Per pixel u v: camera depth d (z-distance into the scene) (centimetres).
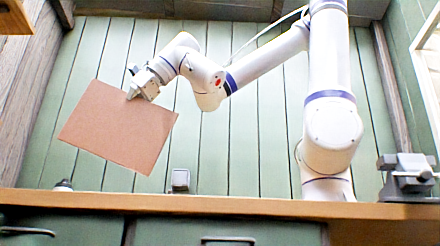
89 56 193.7
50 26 184.5
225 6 206.8
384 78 184.8
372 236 106.4
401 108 174.6
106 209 91.5
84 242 89.4
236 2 204.6
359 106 181.3
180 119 176.0
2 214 92.2
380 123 176.8
